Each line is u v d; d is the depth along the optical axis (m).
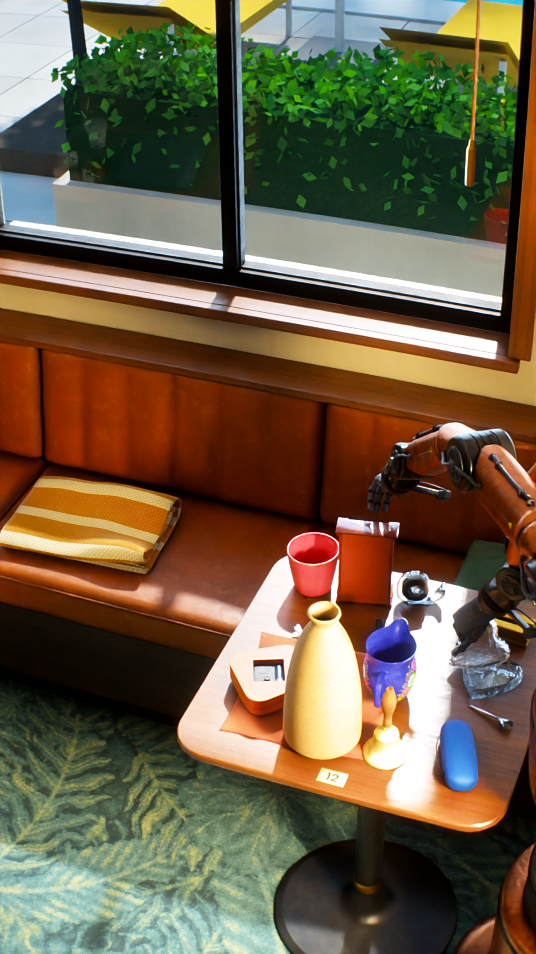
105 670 3.415
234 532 3.446
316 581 2.755
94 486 3.509
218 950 2.929
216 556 3.372
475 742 2.446
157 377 3.434
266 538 3.428
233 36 3.140
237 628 2.714
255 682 2.514
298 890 3.044
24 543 3.369
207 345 3.492
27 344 3.543
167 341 3.512
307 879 3.070
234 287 3.499
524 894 2.440
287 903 3.016
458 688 2.563
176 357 3.445
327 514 3.428
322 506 3.434
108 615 3.273
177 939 2.954
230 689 2.571
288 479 3.417
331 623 2.276
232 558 3.364
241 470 3.451
